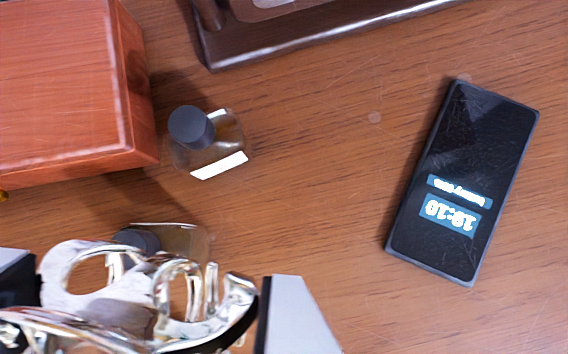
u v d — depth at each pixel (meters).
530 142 0.392
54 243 0.398
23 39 0.337
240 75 0.410
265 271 0.388
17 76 0.334
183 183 0.400
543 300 0.376
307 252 0.388
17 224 0.402
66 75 0.332
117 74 0.334
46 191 0.404
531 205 0.386
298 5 0.367
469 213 0.377
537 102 0.396
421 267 0.376
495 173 0.380
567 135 0.392
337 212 0.392
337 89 0.405
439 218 0.377
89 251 0.112
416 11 0.396
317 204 0.393
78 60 0.333
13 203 0.404
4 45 0.337
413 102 0.401
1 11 0.341
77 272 0.394
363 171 0.395
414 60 0.406
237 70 0.411
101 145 0.325
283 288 0.099
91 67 0.332
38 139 0.327
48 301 0.098
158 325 0.094
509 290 0.378
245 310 0.101
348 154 0.397
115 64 0.335
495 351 0.373
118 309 0.097
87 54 0.334
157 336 0.092
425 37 0.408
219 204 0.397
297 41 0.394
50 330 0.074
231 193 0.397
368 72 0.406
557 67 0.400
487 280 0.380
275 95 0.407
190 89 0.411
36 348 0.084
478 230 0.375
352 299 0.382
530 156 0.391
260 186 0.397
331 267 0.386
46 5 0.340
